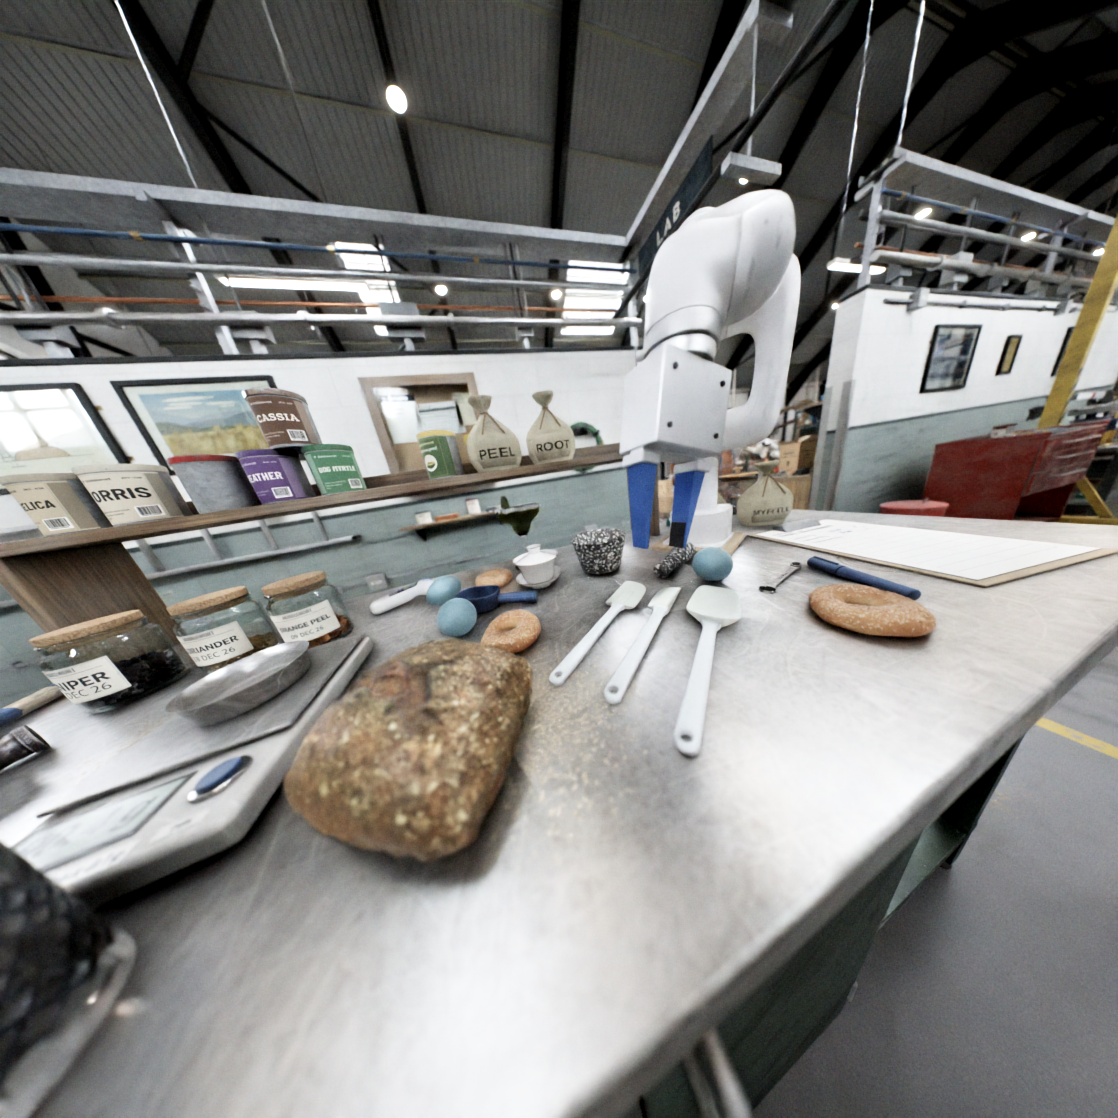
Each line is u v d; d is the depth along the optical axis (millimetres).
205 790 171
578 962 105
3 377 1109
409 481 597
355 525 1649
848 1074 418
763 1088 349
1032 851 596
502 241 1583
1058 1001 444
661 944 106
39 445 1174
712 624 286
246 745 207
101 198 1095
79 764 254
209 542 1397
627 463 260
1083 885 544
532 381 1779
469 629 358
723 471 5383
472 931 117
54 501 379
